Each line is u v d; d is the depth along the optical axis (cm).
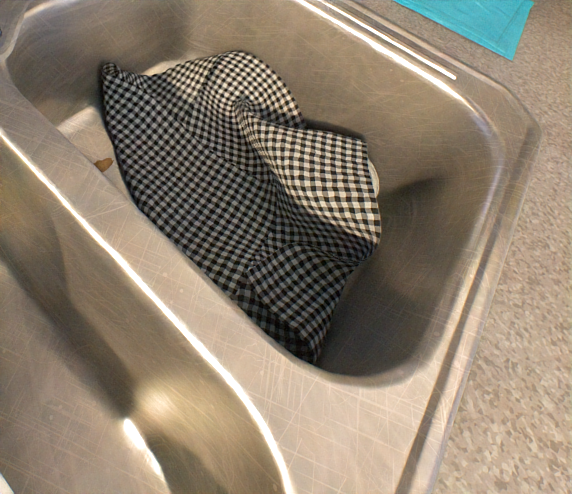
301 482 20.1
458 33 49.7
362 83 48.0
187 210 47.2
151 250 26.4
